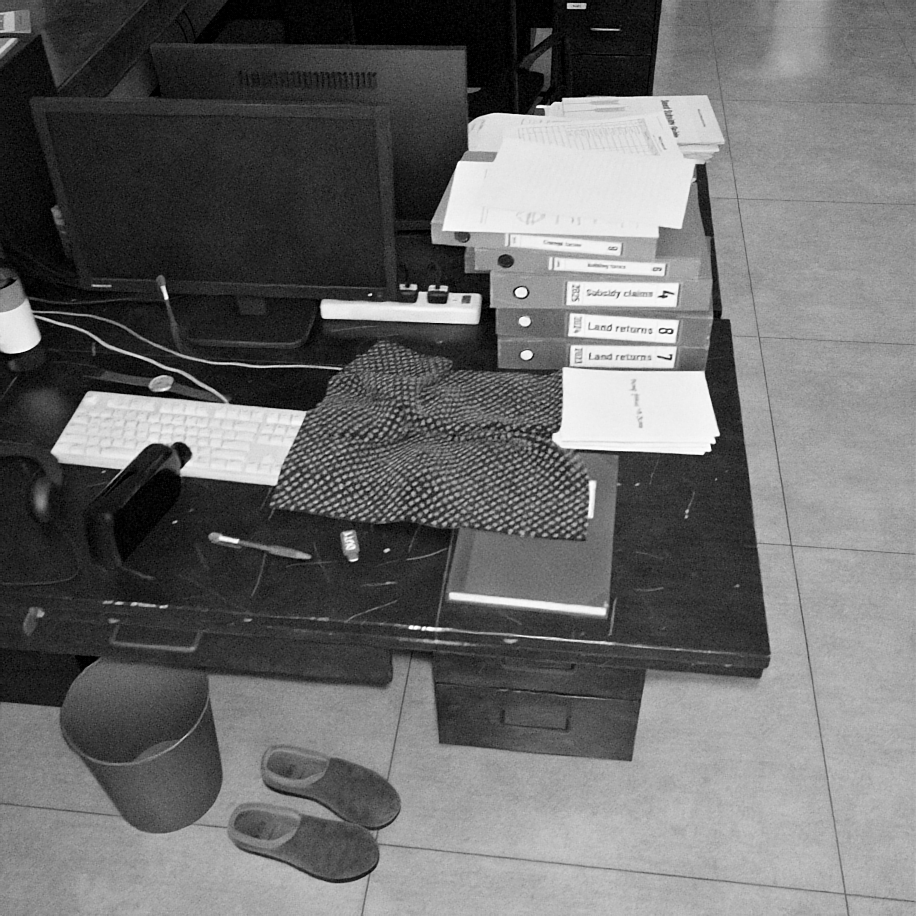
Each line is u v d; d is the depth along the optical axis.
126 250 1.598
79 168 1.519
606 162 1.575
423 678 2.086
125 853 1.829
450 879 1.776
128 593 1.286
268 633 1.283
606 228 1.435
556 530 1.310
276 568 1.309
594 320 1.526
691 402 1.499
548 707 1.740
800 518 2.383
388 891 1.764
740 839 1.814
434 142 1.669
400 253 1.862
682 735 1.971
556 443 1.452
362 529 1.355
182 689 1.893
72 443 1.471
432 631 1.234
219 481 1.432
